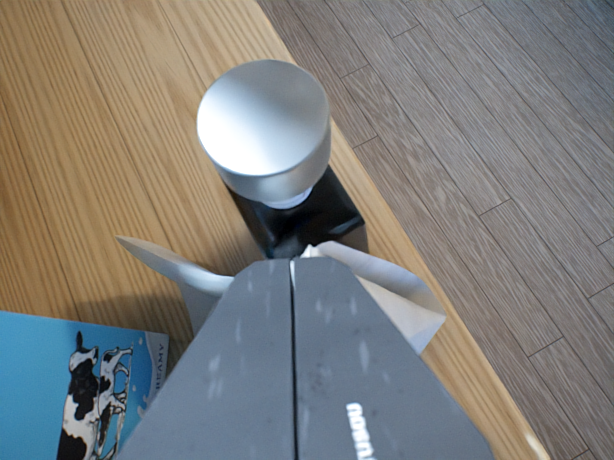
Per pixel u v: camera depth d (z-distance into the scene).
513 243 1.112
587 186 1.144
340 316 0.103
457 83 1.264
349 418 0.081
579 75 1.245
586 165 1.162
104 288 0.299
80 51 0.362
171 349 0.283
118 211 0.316
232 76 0.130
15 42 0.370
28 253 0.311
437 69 1.283
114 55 0.358
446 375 0.267
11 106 0.350
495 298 1.074
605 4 1.311
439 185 1.173
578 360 1.019
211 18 0.363
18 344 0.150
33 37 0.370
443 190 1.168
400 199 1.169
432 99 1.254
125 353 0.225
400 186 1.180
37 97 0.351
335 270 0.117
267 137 0.123
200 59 0.351
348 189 0.309
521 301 1.068
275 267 0.120
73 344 0.181
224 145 0.123
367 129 1.239
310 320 0.102
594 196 1.135
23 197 0.324
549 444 0.971
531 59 1.271
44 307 0.298
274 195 0.134
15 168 0.332
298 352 0.095
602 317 1.044
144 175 0.323
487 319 1.060
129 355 0.230
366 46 1.324
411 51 1.308
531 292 1.073
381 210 0.302
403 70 1.289
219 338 0.100
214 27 0.360
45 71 0.358
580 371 1.011
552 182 1.154
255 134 0.124
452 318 0.277
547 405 0.995
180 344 0.284
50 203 0.321
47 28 0.372
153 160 0.326
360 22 1.352
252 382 0.089
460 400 0.263
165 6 0.370
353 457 0.075
